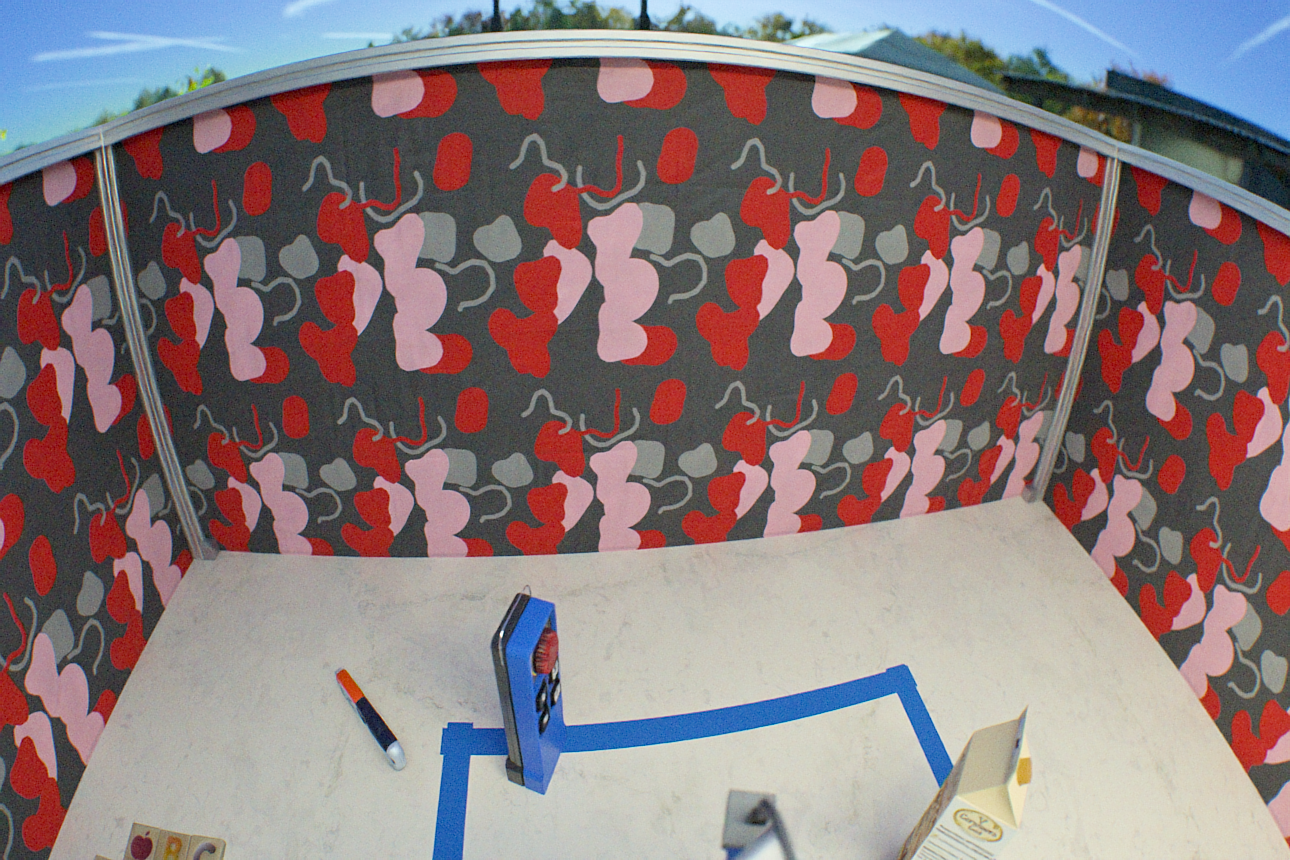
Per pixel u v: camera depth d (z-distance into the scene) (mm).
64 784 420
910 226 787
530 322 793
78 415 569
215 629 743
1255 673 408
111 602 610
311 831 519
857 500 982
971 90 678
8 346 420
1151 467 708
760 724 680
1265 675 386
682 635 812
